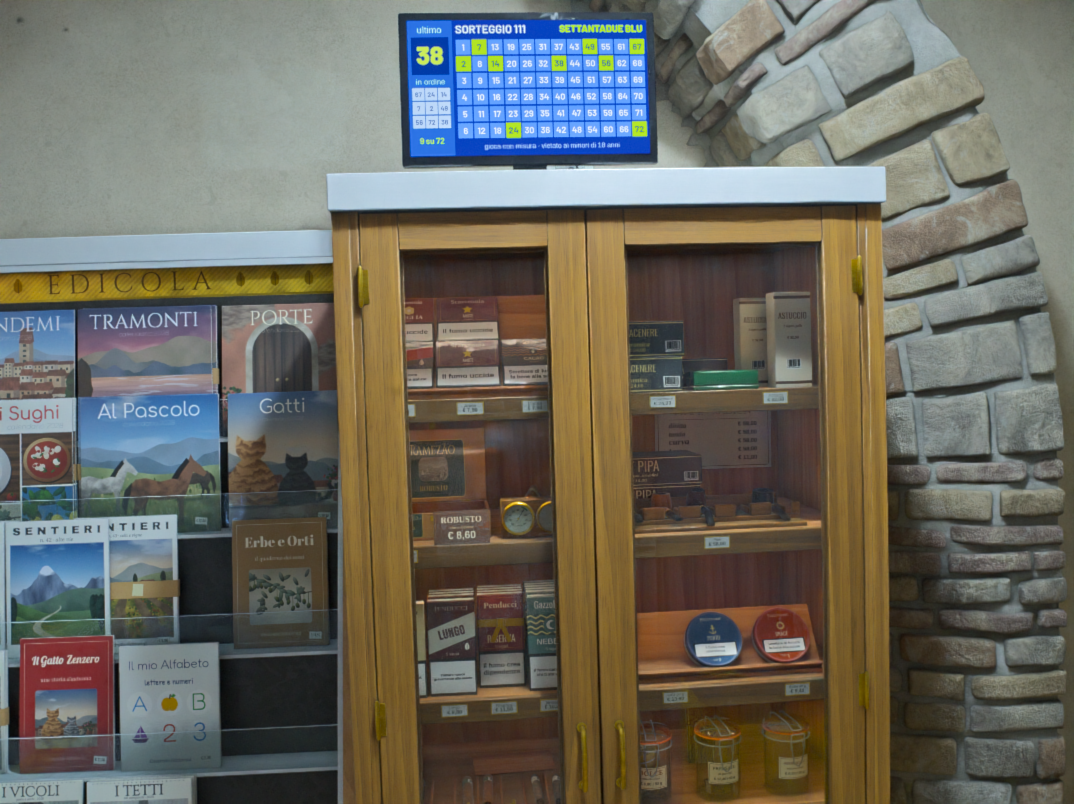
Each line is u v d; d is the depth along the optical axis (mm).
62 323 2099
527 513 1645
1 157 2240
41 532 1956
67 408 2031
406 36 1838
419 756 1574
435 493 1799
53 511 2015
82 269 2110
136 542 1977
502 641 1673
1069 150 2455
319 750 1955
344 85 2301
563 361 1560
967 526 1973
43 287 2136
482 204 1531
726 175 1561
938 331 1974
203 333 2122
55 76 2245
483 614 1669
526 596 1656
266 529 2003
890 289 1984
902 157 1929
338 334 1530
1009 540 1948
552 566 2049
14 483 2012
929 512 1994
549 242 1553
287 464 2068
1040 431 1945
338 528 1969
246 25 2278
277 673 1944
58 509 2016
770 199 1568
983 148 1914
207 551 2008
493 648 1672
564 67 1864
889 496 2021
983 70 2430
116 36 2254
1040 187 2451
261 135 2289
